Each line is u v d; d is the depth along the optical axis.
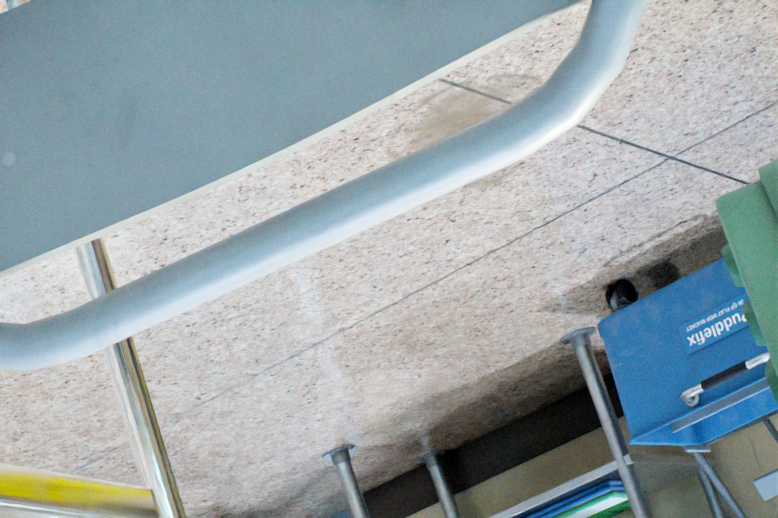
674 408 3.989
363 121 2.945
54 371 3.541
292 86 0.922
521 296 4.023
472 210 3.456
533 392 4.791
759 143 3.613
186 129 0.937
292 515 5.193
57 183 0.948
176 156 0.936
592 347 4.576
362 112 0.908
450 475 5.079
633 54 3.035
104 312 0.923
